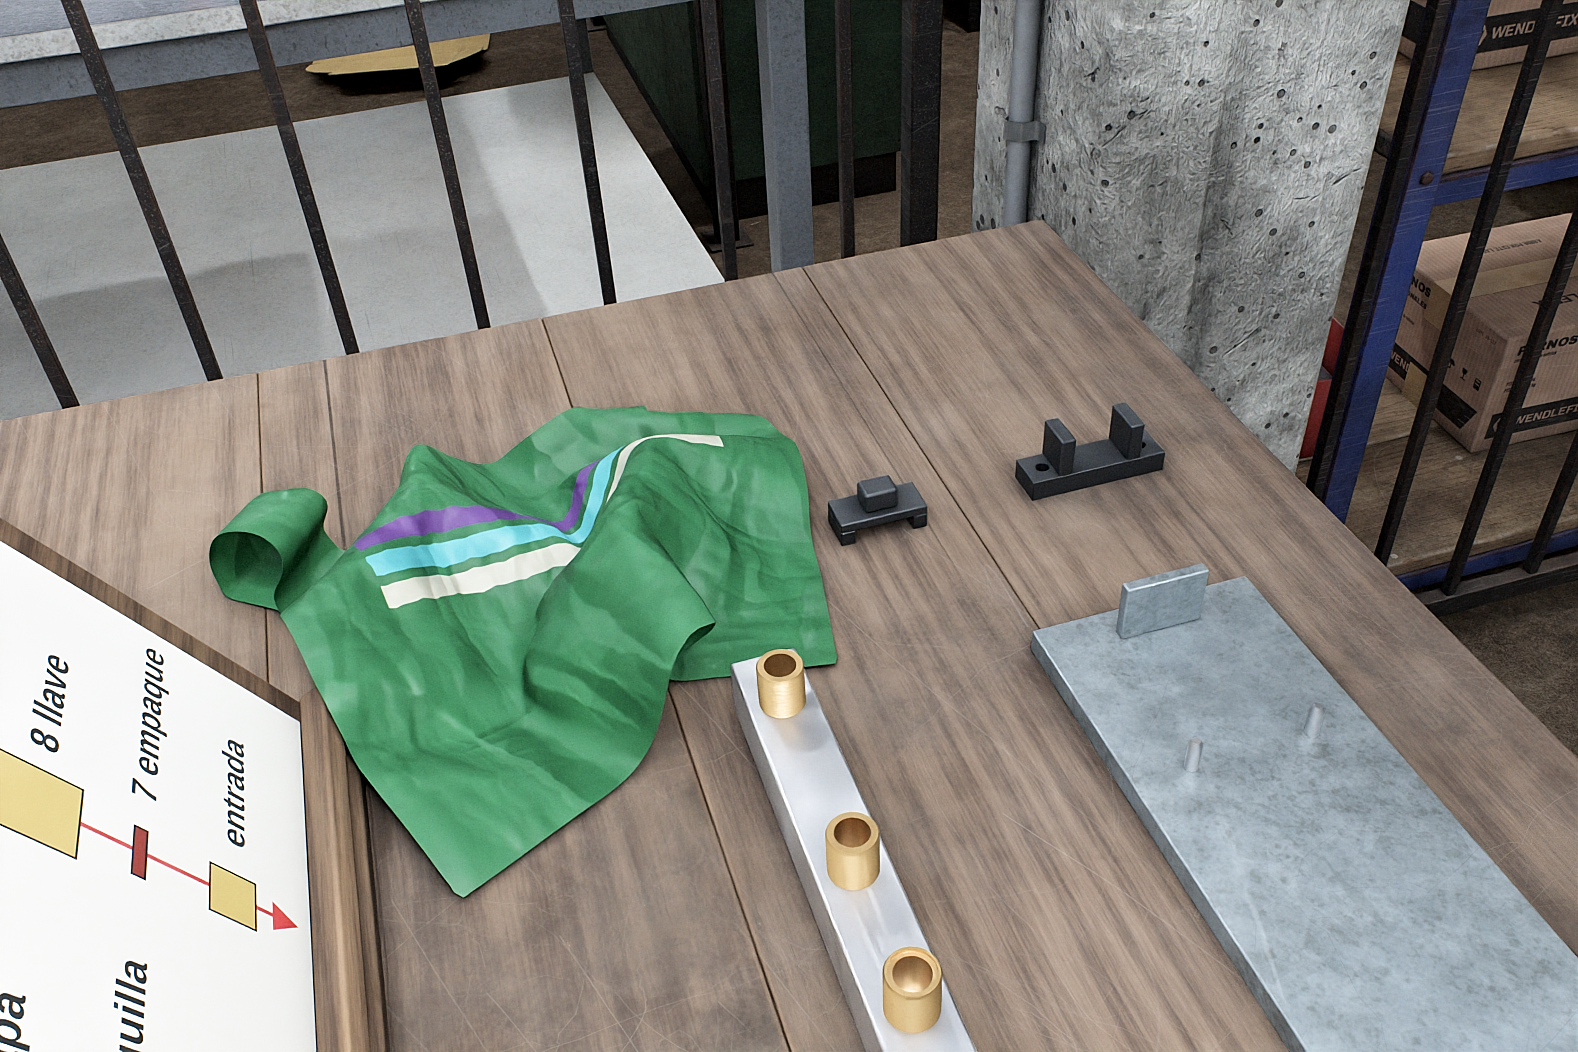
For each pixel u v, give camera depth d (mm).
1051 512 723
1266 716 594
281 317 1981
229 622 685
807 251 1554
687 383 829
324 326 1957
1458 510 1694
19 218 2247
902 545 708
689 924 541
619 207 2198
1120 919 535
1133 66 1031
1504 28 1387
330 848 534
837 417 796
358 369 855
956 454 764
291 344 1924
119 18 1188
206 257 2125
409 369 853
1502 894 523
